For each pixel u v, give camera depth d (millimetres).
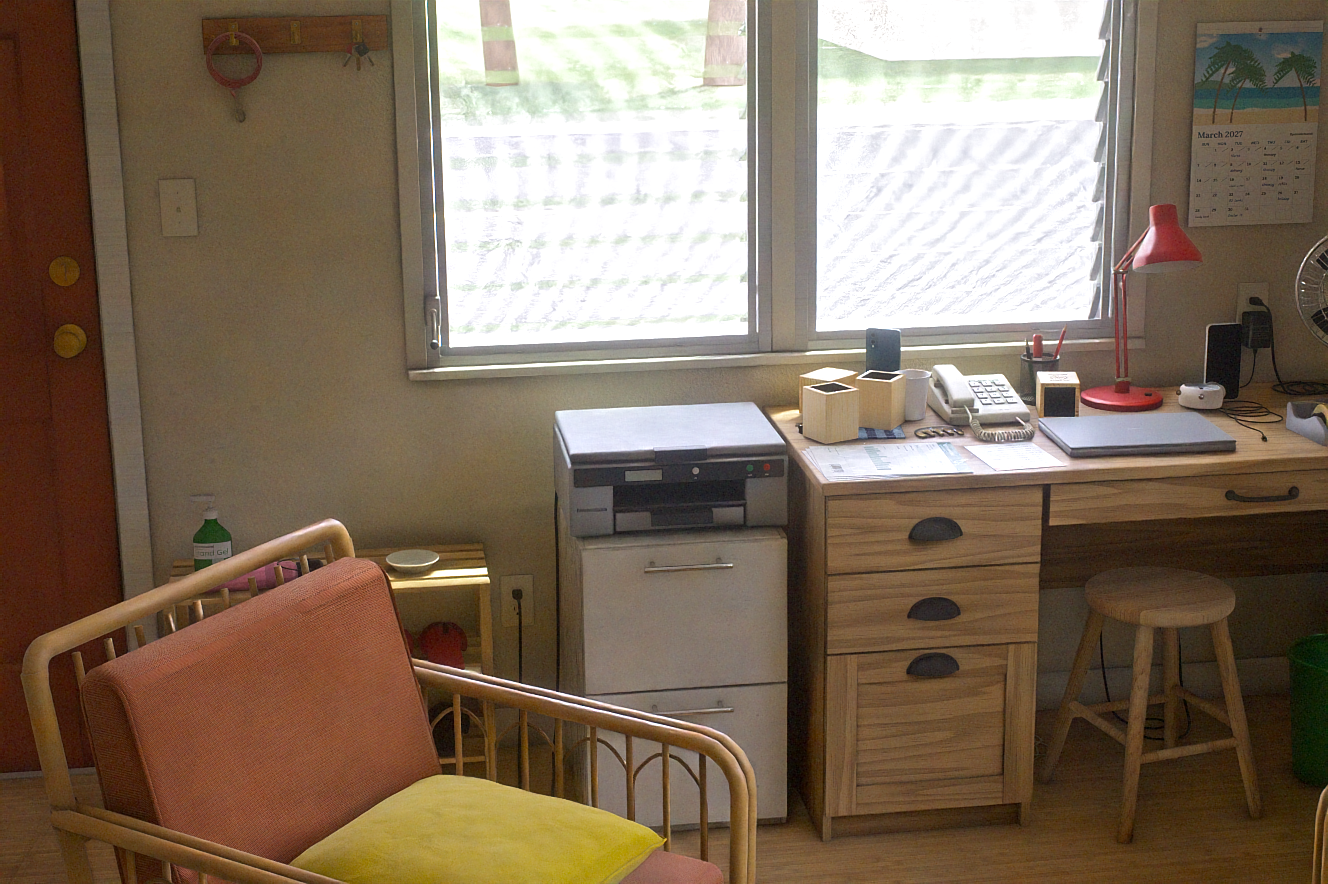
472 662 4289
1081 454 4016
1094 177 4467
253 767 2986
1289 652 4342
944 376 4324
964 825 4151
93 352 4246
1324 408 4095
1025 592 4004
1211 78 4422
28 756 4439
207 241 4221
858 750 4046
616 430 4139
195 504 4352
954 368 4369
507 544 4469
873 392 4214
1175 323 4558
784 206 4372
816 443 4147
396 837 2894
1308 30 4427
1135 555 4627
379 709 3227
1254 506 4027
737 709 4085
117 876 3993
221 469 4342
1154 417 4217
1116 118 4437
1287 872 3944
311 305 4283
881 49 4333
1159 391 4524
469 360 4362
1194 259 4085
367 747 3191
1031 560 3989
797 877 3955
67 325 4221
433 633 4417
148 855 2761
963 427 4251
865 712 4028
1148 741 4551
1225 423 4254
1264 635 4778
